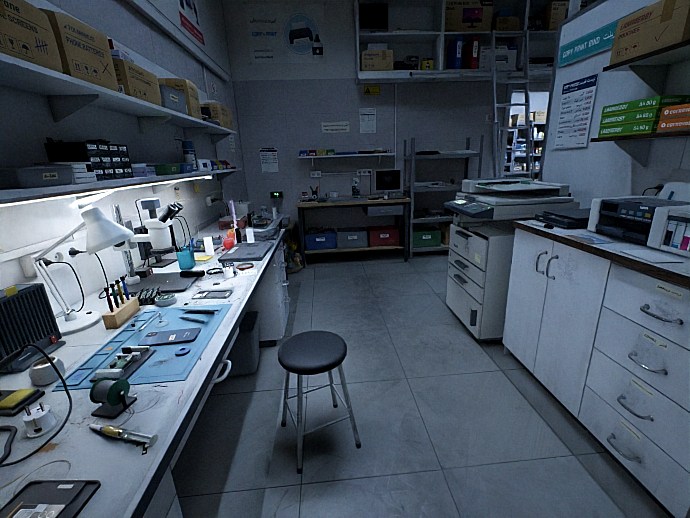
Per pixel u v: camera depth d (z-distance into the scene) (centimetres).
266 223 261.2
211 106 260.6
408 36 369.5
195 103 207.5
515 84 412.9
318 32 379.8
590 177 207.8
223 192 327.5
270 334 229.4
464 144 430.9
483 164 440.8
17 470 56.7
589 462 137.8
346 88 399.5
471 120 422.7
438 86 407.5
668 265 108.6
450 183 423.5
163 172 163.1
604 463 137.1
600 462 137.6
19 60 84.7
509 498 124.6
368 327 254.8
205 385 78.9
